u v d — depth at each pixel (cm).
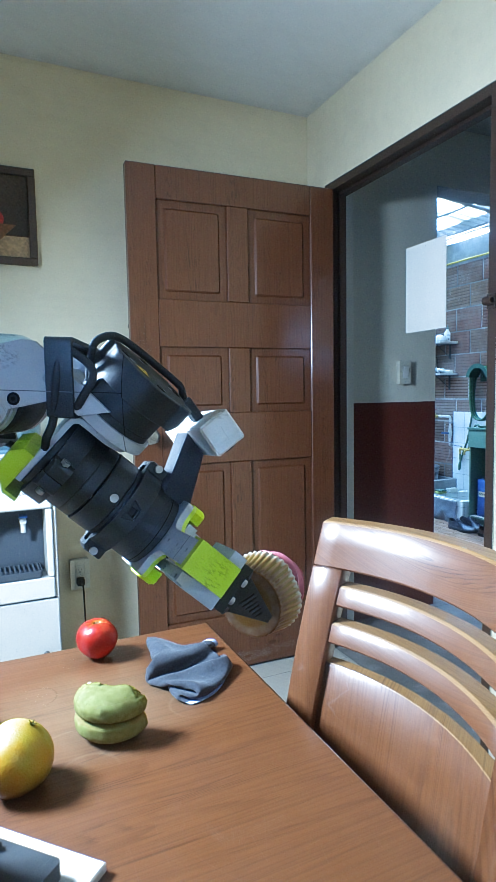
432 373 304.0
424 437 304.7
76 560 229.6
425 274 219.6
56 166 220.6
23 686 81.7
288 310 240.5
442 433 568.0
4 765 57.1
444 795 63.6
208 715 73.5
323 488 253.1
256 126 253.5
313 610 83.5
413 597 309.2
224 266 229.7
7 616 186.9
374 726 75.4
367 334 285.1
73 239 225.0
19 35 200.1
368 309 284.2
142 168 213.5
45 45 206.0
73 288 226.3
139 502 39.3
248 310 233.6
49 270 222.1
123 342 38.9
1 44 205.0
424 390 302.5
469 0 175.8
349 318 262.2
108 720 66.1
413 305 226.5
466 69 178.2
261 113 254.1
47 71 217.0
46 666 87.6
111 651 92.4
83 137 223.9
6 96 211.8
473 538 452.2
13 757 57.4
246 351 234.6
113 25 195.5
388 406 293.4
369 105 221.9
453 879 48.3
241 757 64.9
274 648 249.3
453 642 66.4
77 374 41.4
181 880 48.6
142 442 39.6
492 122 169.7
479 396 533.3
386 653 75.0
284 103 250.2
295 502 248.7
